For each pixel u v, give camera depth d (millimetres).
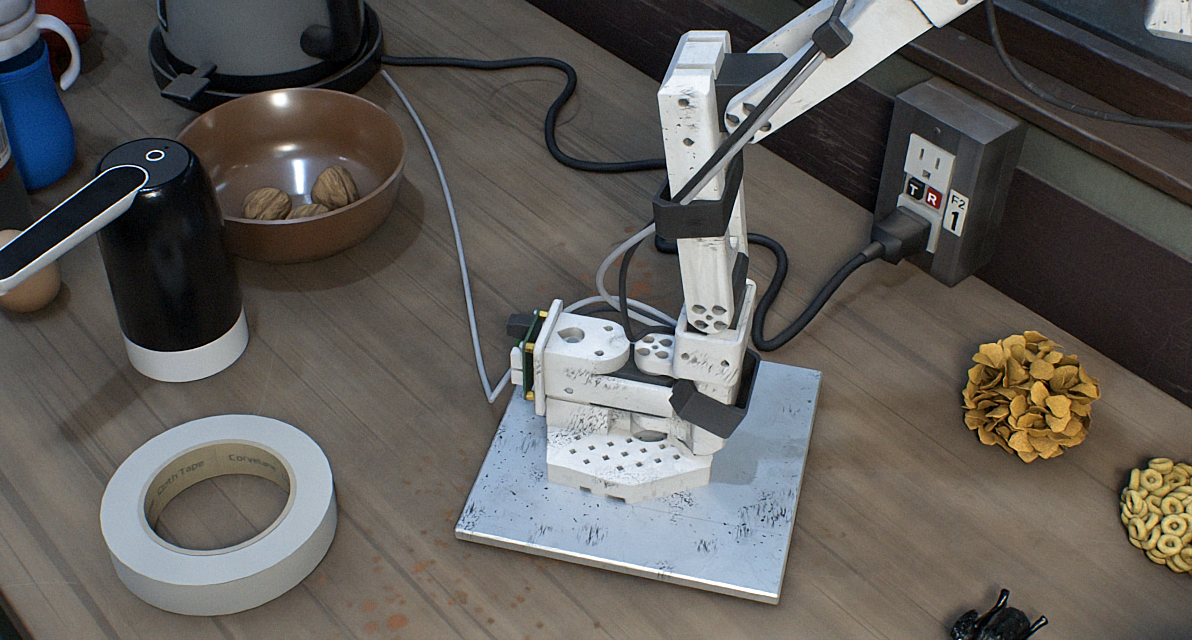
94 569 737
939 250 916
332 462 798
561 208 982
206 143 946
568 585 736
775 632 716
